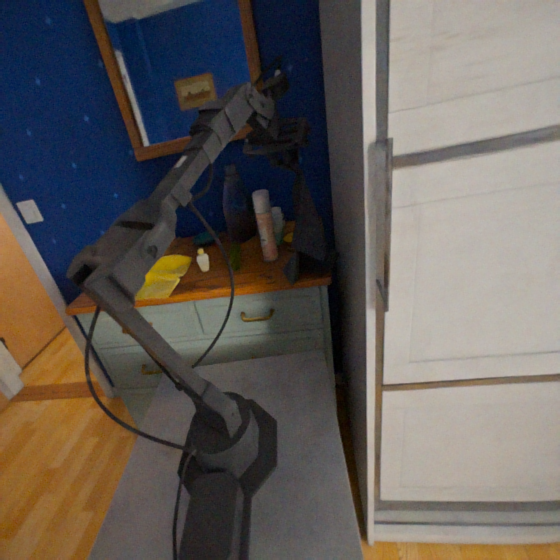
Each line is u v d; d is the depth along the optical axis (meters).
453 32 0.412
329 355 0.896
